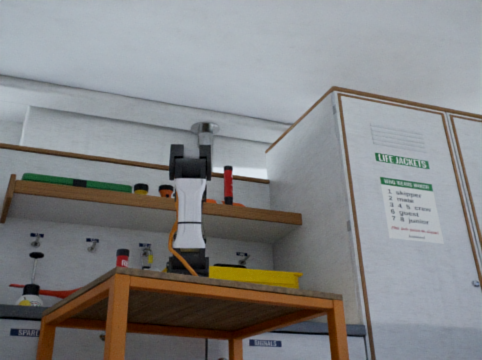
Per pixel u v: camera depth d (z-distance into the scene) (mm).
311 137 2331
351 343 1768
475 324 1954
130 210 2111
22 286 1945
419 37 2261
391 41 2279
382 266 1938
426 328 1882
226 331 1584
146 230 2292
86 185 2107
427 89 2578
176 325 1516
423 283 1961
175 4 2070
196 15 2123
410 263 1982
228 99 2614
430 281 1975
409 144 2241
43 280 2080
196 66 2393
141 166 2420
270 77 2472
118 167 2388
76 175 2309
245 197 2524
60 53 2299
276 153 2593
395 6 2104
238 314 1422
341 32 2225
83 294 1215
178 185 1465
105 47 2273
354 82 2519
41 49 2275
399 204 2086
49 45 2254
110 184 2144
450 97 2639
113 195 2053
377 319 1837
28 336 1476
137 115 2639
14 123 2728
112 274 1113
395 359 1793
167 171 2455
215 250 2359
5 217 2073
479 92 2608
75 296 1247
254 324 1526
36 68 2381
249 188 2553
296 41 2266
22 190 1951
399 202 2091
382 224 2020
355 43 2285
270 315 1439
